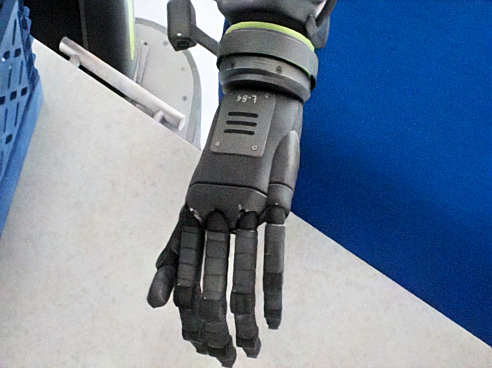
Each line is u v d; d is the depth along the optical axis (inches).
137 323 33.16
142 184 35.41
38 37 62.32
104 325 33.09
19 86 33.95
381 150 35.68
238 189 25.42
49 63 37.47
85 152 35.88
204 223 25.58
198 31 28.97
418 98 34.10
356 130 35.60
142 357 32.66
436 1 32.83
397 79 34.06
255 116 26.18
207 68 80.36
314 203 38.45
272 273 25.22
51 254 34.12
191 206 25.68
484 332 38.82
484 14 32.52
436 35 33.05
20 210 34.80
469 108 33.60
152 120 36.56
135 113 36.66
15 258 34.01
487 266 36.65
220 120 26.52
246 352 26.32
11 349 32.62
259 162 25.71
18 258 34.01
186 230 25.76
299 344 33.05
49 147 35.92
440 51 33.15
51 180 35.35
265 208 25.38
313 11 27.15
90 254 34.17
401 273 38.91
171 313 33.36
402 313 33.66
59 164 35.63
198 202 25.62
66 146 35.96
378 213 37.43
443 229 36.56
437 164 35.10
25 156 35.65
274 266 25.19
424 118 34.36
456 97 33.61
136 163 35.77
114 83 39.40
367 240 38.51
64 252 34.17
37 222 34.62
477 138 33.94
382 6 33.26
